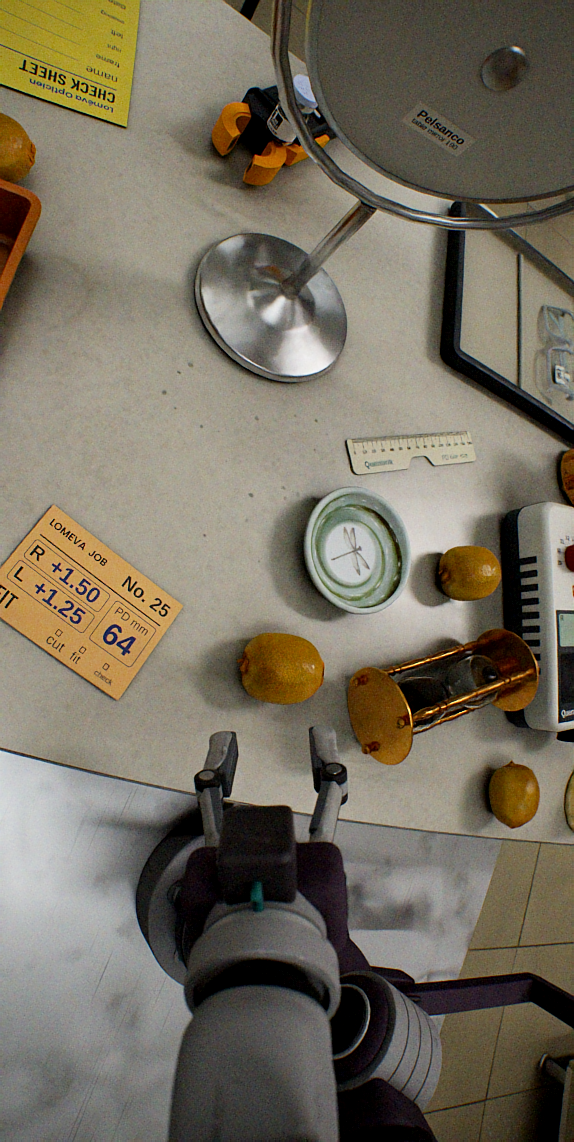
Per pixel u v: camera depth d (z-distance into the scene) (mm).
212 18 445
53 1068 412
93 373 355
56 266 350
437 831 441
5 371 328
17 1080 398
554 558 468
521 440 555
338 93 241
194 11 436
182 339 388
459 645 448
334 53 219
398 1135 224
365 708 392
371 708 386
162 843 482
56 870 442
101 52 383
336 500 411
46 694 317
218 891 163
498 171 275
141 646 346
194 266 401
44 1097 405
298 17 1562
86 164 369
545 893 1551
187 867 176
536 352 585
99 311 361
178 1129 102
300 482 419
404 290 504
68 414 344
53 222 352
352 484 442
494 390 535
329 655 412
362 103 245
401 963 593
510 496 534
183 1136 101
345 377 454
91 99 374
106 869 462
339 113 254
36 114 354
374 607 407
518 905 1489
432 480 484
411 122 252
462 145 261
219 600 377
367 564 428
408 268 512
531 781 444
